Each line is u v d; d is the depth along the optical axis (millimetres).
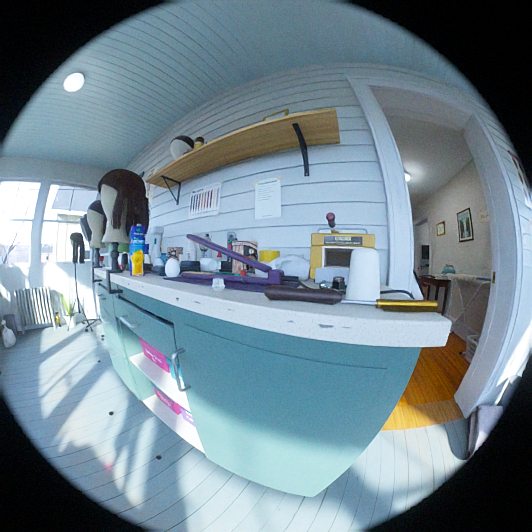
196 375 332
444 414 319
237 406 282
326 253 514
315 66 549
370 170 553
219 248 386
